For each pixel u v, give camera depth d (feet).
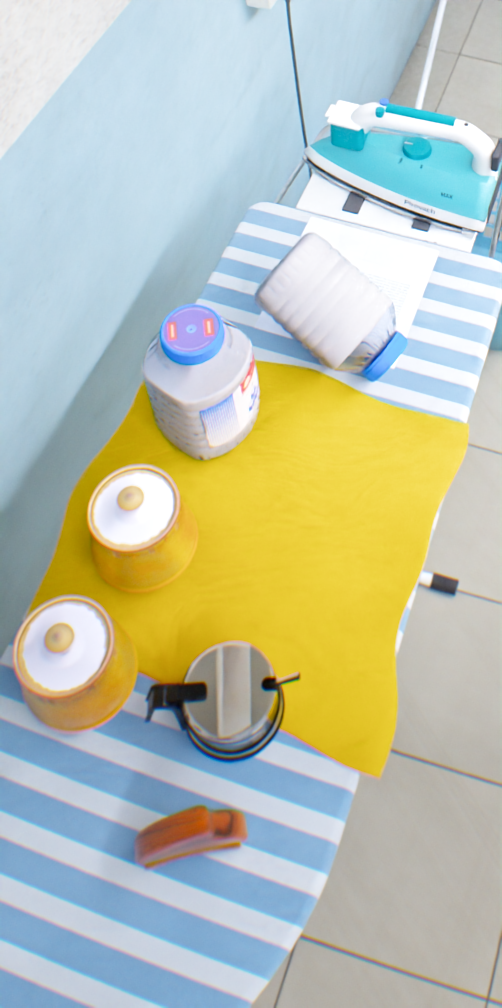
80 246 4.360
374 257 4.571
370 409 4.015
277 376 4.101
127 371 5.130
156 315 5.345
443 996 4.838
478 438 7.191
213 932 2.740
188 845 2.747
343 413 3.997
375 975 4.892
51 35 3.775
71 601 3.119
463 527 6.708
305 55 6.865
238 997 2.628
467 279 4.510
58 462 4.580
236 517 3.664
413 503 3.739
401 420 3.986
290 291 3.902
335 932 5.024
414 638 6.167
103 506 3.357
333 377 4.115
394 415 4.001
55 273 4.195
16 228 3.827
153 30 4.590
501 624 6.254
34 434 4.302
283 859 2.889
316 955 4.943
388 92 9.595
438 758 5.676
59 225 4.144
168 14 4.703
